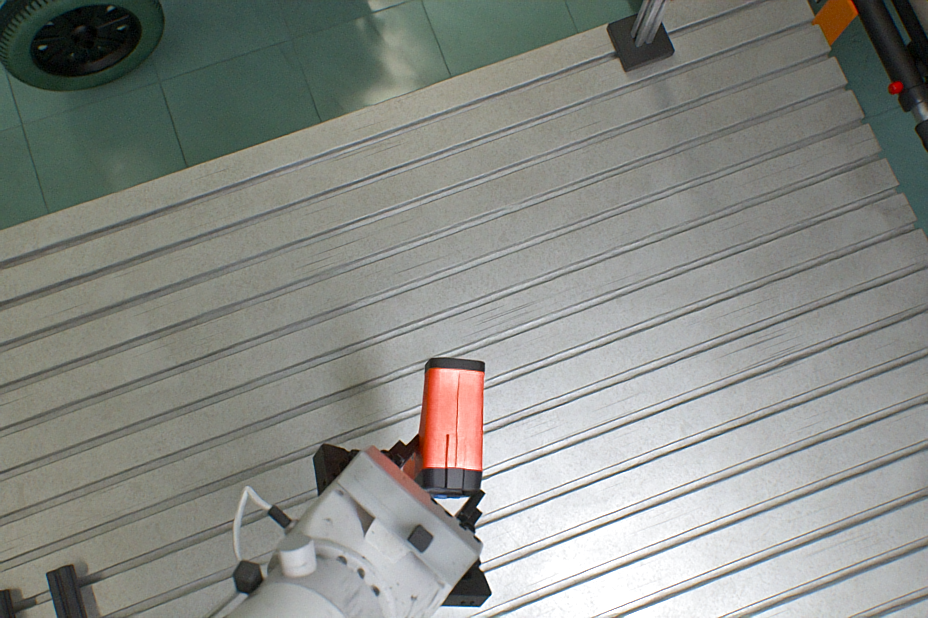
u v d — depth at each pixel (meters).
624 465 0.939
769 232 0.981
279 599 0.439
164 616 0.895
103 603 0.898
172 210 0.997
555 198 0.989
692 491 0.923
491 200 0.988
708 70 1.021
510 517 0.916
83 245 0.976
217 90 1.889
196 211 0.985
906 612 0.898
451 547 0.497
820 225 0.982
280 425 0.935
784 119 1.008
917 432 0.935
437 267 0.972
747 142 1.003
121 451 0.930
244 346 0.965
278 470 0.926
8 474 0.936
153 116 1.876
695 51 1.026
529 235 0.979
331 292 0.966
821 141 1.003
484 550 0.909
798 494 0.933
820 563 0.907
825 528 0.926
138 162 1.855
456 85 1.017
